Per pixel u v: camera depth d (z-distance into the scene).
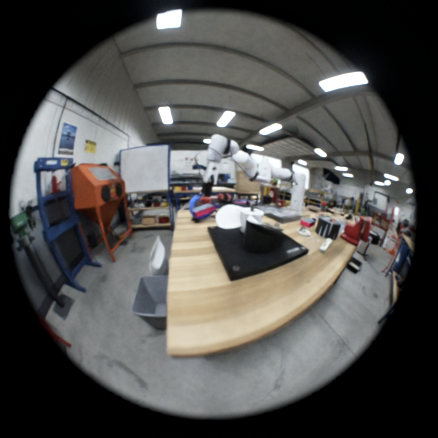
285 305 0.156
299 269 0.246
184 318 0.145
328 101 1.170
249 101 3.067
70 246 0.798
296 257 0.282
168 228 2.552
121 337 0.380
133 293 0.887
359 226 0.271
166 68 1.325
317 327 0.422
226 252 0.315
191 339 0.108
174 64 1.236
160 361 0.309
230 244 0.355
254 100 2.959
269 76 1.540
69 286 0.490
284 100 2.464
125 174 1.836
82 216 1.166
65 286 0.439
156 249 0.939
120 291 0.849
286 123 4.034
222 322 0.142
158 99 2.723
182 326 0.130
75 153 0.792
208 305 0.176
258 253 0.306
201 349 0.093
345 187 7.190
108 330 0.374
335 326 0.304
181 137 6.875
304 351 0.263
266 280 0.231
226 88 2.376
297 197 0.720
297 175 0.680
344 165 6.033
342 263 0.210
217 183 4.976
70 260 0.732
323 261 0.251
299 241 0.389
